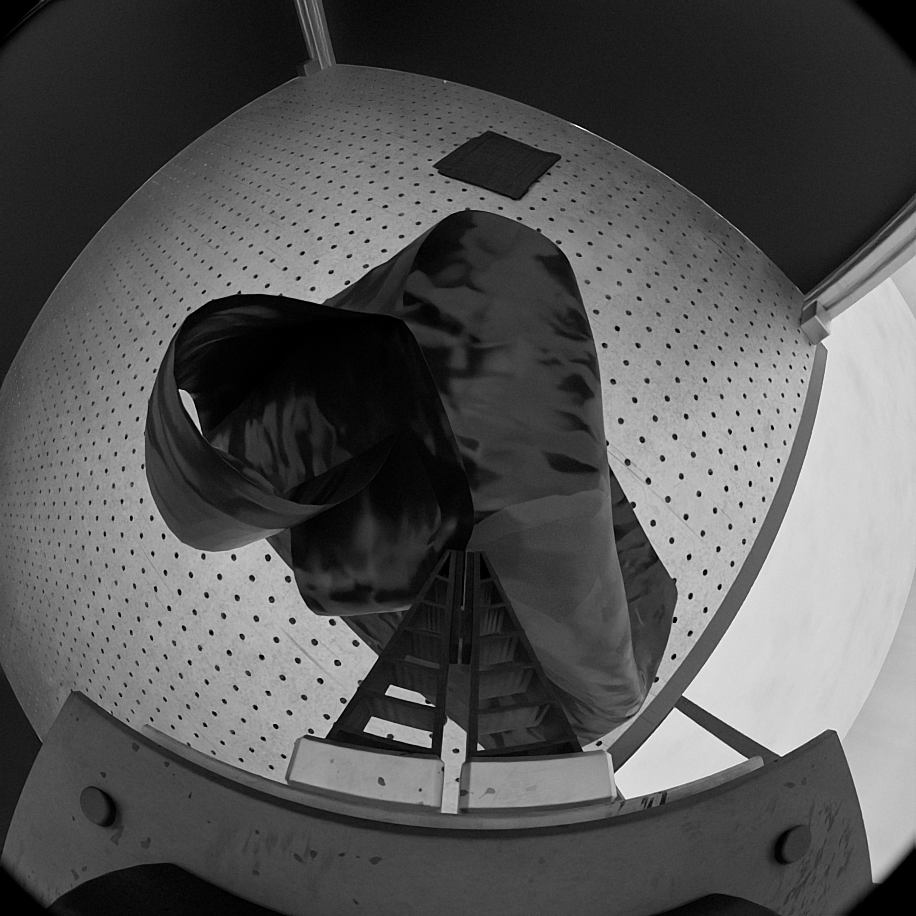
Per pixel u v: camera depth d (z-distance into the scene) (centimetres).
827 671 89.7
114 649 26.4
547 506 13.2
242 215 36.8
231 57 32.3
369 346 10.9
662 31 16.7
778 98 14.4
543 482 13.4
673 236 34.9
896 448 109.7
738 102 19.3
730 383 31.0
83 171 27.6
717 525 28.4
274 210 36.6
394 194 36.2
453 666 26.4
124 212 40.3
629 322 32.3
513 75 36.5
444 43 35.1
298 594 28.1
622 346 31.8
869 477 107.6
